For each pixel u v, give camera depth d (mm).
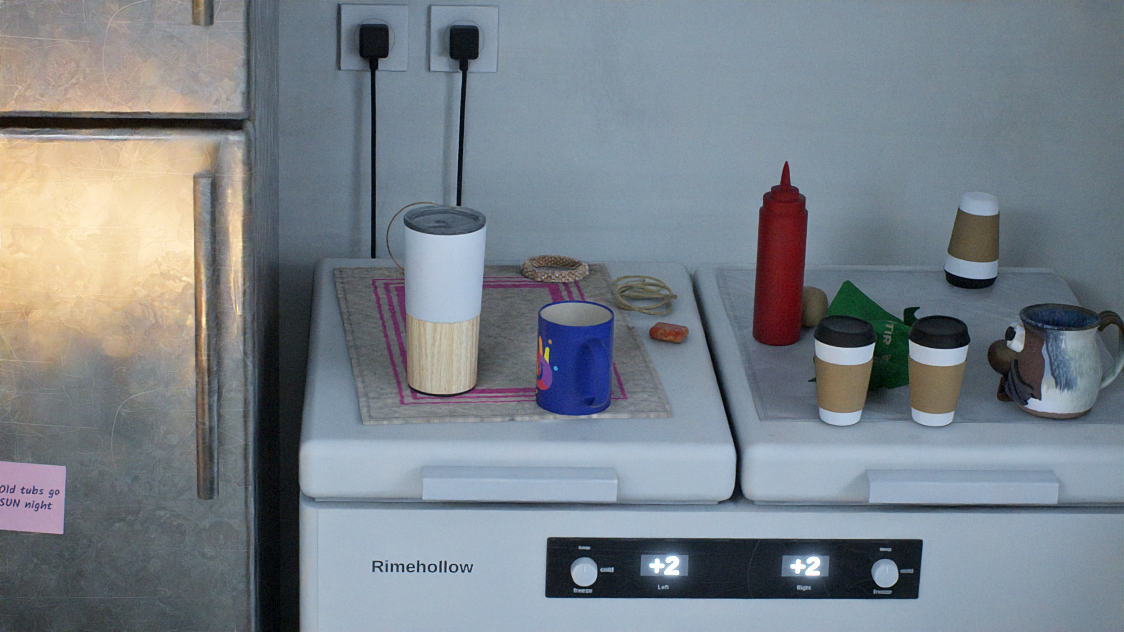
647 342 3379
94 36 2902
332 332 3377
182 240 2981
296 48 3658
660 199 3752
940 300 3539
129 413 3043
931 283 3595
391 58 3659
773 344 3374
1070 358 3166
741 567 3151
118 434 3050
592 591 3152
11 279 2985
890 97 3720
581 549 3134
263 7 3140
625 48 3680
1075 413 3188
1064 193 3777
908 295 3552
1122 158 3765
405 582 3141
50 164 2945
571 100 3700
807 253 3787
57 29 2897
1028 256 3805
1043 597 3187
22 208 2960
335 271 3556
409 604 3150
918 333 3132
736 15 3673
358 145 3706
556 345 3133
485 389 3219
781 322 3364
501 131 3709
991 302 3539
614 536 3135
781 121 3724
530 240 3762
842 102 3719
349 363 3289
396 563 3132
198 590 3117
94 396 3034
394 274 3553
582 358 3132
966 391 3267
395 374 3251
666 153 3731
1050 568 3175
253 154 2970
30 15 2891
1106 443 3142
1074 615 3197
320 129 3696
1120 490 3142
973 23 3692
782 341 3372
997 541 3161
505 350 3330
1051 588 3184
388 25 3644
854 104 3721
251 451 3069
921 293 3560
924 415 3161
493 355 3314
